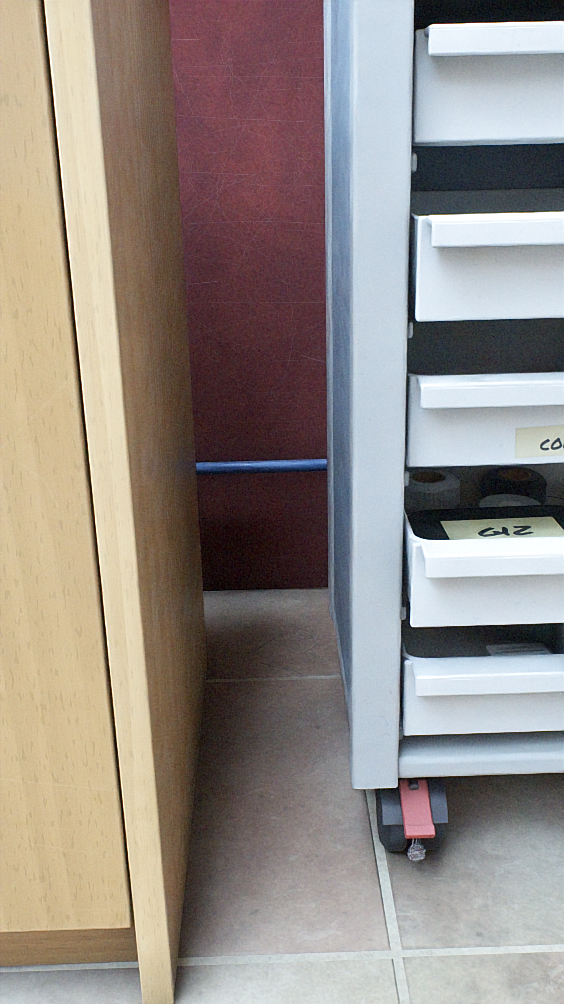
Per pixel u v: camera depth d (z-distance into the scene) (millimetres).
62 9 359
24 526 432
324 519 983
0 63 366
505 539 526
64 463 422
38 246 390
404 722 587
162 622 532
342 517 667
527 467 734
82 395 418
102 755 475
